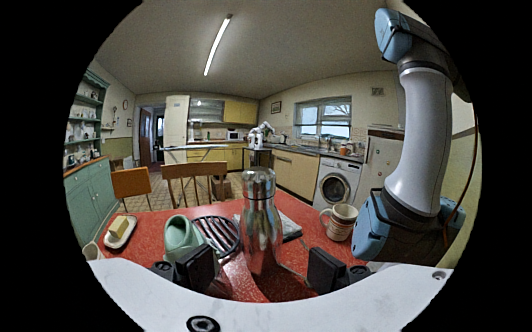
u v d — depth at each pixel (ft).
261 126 7.458
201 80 6.638
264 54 4.396
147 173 1.804
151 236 0.612
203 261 0.170
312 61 4.587
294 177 6.683
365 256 0.265
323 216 1.341
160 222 0.837
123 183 1.262
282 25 2.324
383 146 2.887
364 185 3.554
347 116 5.908
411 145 0.202
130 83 2.867
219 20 1.759
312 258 0.220
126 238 0.370
